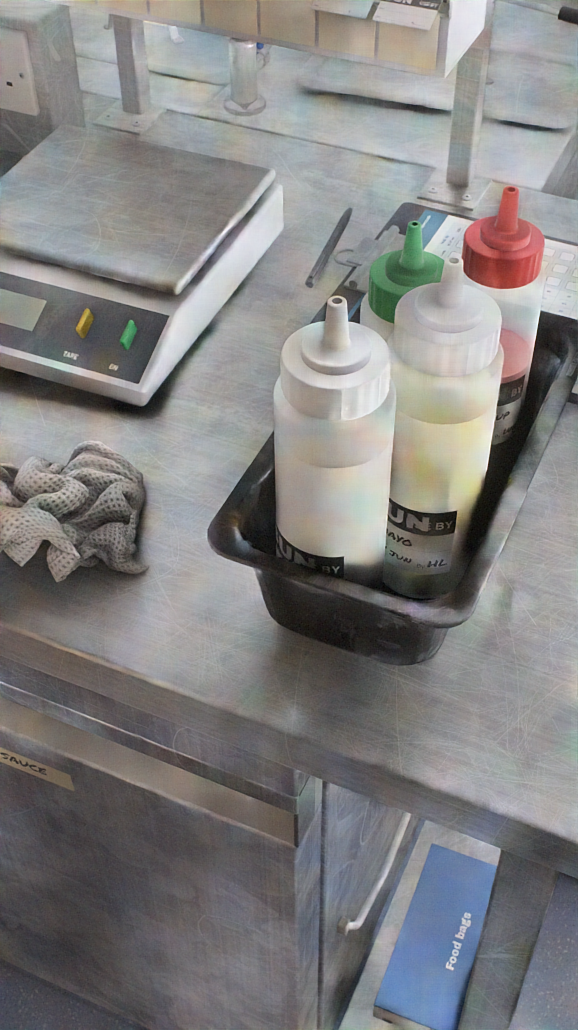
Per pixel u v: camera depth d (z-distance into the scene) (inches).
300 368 26.37
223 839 38.06
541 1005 60.71
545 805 28.79
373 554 30.23
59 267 40.64
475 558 29.14
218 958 45.14
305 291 43.42
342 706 30.83
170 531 35.18
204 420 38.58
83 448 36.00
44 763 39.91
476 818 29.30
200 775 35.79
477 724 30.41
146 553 34.59
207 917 42.91
